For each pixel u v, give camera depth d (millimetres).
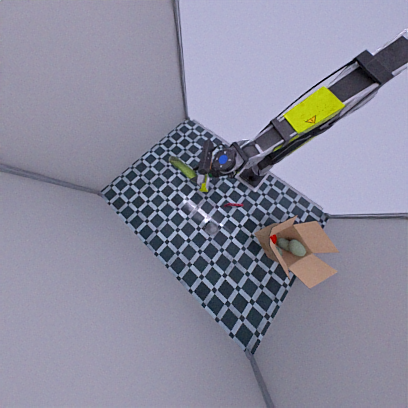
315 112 195
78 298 203
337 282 371
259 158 260
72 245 272
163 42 382
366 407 218
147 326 248
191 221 551
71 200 398
